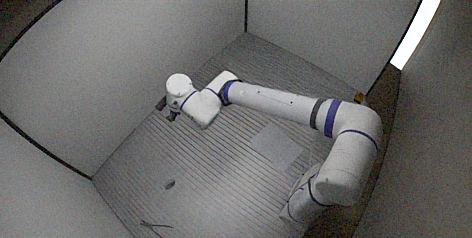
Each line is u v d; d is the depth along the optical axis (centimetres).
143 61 117.1
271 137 138.9
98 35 80.6
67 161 95.5
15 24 38.7
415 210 90.8
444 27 131.8
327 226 167.4
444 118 103.0
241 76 166.6
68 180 83.5
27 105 58.9
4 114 46.5
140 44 107.8
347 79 160.3
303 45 167.2
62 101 78.7
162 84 144.0
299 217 80.3
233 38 188.7
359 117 46.9
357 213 171.2
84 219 67.5
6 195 26.3
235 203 116.8
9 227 19.6
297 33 162.0
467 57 80.3
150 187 120.2
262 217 112.9
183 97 77.1
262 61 175.7
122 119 126.1
